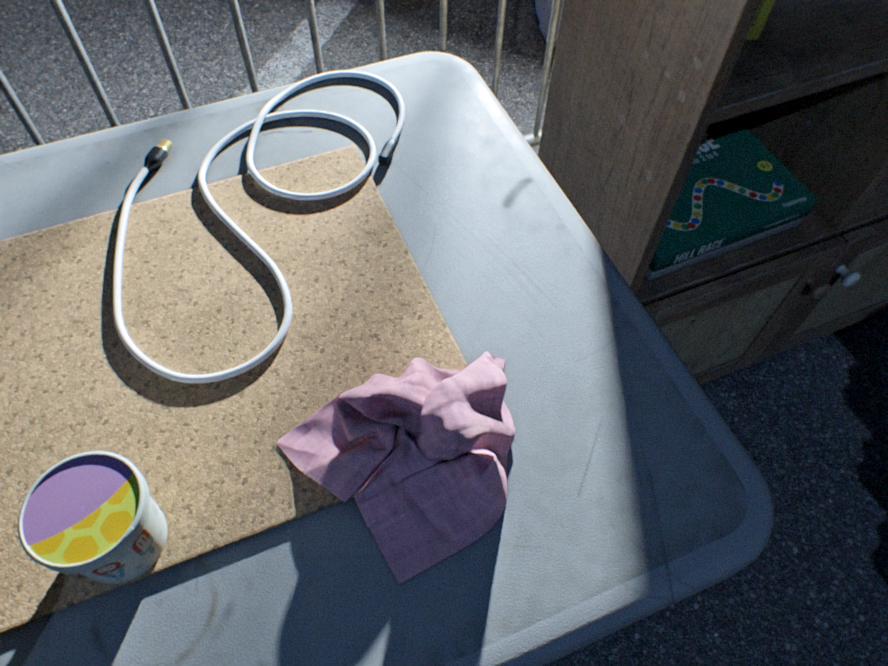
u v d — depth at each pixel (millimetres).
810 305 1177
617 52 755
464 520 466
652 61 704
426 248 599
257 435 496
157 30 1031
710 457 495
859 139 939
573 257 595
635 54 726
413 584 445
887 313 1477
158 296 563
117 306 550
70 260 583
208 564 450
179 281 572
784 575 1174
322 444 490
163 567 445
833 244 1019
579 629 431
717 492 481
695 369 1227
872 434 1320
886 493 1256
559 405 517
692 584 449
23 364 527
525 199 633
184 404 510
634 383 528
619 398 520
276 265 582
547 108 949
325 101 706
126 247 592
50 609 430
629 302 570
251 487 475
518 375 531
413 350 537
